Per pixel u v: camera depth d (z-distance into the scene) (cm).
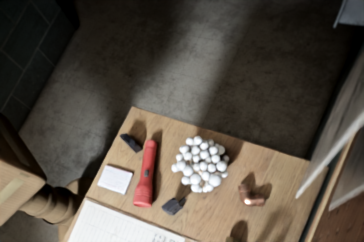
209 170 52.2
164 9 192.8
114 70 192.2
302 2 162.8
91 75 197.4
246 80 160.7
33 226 179.2
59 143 190.3
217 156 51.4
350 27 150.5
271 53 160.4
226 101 161.1
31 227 179.5
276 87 154.3
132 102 180.8
